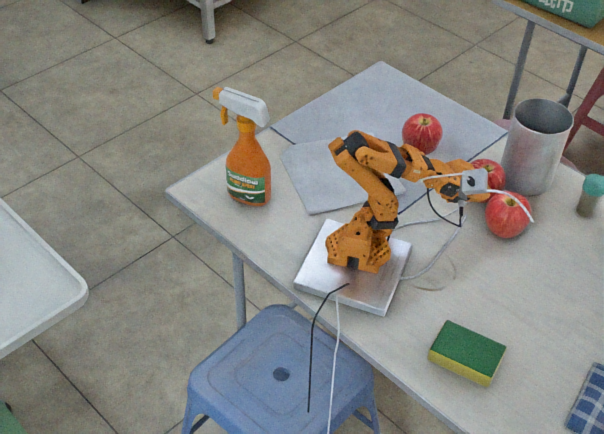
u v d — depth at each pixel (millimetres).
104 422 1896
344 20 3181
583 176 1480
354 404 1458
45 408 1920
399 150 1209
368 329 1222
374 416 1560
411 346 1201
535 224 1389
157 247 2297
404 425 1906
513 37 3116
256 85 2861
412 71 2941
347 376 1478
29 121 2692
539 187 1425
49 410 1916
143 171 2526
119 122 2697
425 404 1140
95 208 2405
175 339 2070
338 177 1458
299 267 1308
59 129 2665
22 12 3177
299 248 1338
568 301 1269
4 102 2763
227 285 2202
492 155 1517
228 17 3180
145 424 1895
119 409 1922
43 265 1264
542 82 2908
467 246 1349
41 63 2932
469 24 3177
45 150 2588
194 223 2367
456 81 2902
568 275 1307
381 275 1277
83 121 2698
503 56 3022
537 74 2943
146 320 2112
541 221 1394
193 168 2540
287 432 1395
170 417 1909
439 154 1515
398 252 1312
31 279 1243
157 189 2468
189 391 1470
